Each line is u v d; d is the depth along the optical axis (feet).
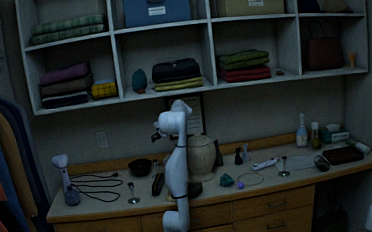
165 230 4.246
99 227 5.405
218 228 5.712
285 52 6.234
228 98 6.831
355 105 6.729
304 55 6.256
